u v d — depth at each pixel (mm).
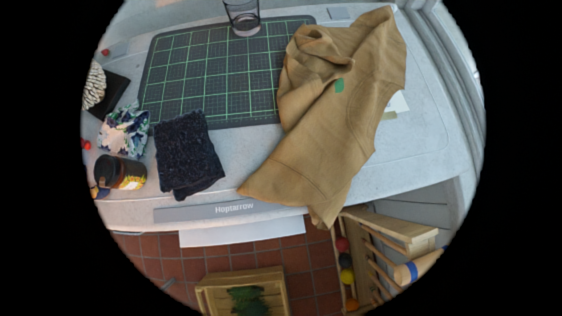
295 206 295
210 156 306
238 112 362
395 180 319
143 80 391
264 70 393
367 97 355
